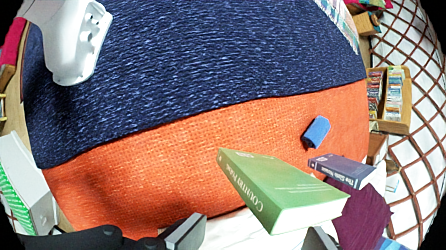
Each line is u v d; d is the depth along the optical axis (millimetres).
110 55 249
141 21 257
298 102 391
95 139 256
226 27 309
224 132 343
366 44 1490
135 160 307
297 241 240
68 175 246
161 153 320
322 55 396
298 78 370
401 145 774
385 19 1015
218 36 307
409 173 546
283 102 377
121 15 240
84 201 263
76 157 255
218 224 303
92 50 226
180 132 323
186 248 54
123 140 294
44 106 202
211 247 269
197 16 289
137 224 317
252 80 335
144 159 312
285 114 382
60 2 82
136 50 265
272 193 150
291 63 363
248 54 330
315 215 143
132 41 259
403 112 798
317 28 383
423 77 538
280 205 126
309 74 381
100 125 257
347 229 275
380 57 1288
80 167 260
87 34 180
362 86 507
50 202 551
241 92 331
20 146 450
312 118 413
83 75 229
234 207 375
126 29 250
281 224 127
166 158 324
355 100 493
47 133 211
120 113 268
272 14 335
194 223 67
